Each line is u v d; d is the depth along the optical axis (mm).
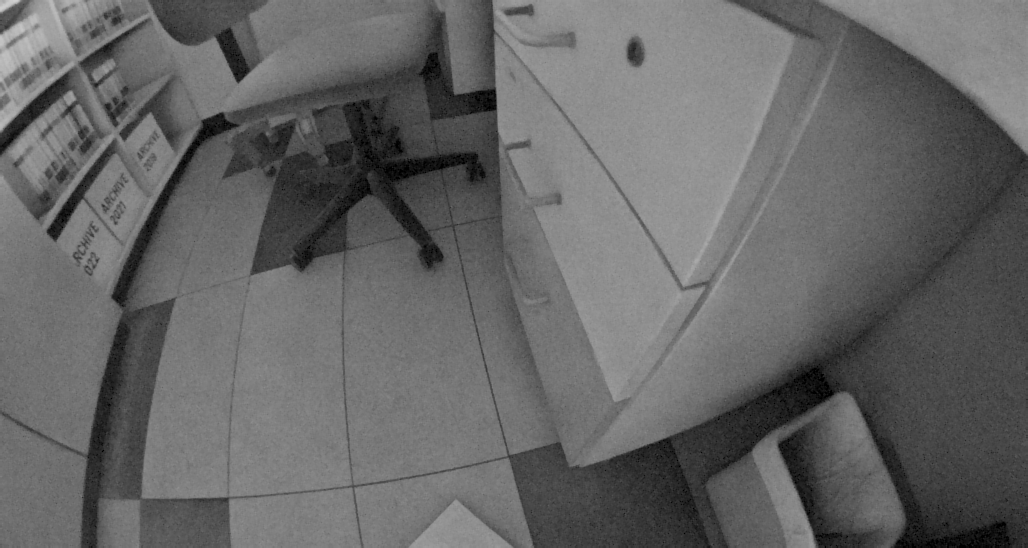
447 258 942
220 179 1230
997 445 266
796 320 285
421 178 1137
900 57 78
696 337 228
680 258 173
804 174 122
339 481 626
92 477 514
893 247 233
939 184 167
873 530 337
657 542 557
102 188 778
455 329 824
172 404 688
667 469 637
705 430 676
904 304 482
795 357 439
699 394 385
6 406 289
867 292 317
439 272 917
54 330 473
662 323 205
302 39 740
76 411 495
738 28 94
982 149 146
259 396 719
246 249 986
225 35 586
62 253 520
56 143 548
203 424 668
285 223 1044
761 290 200
